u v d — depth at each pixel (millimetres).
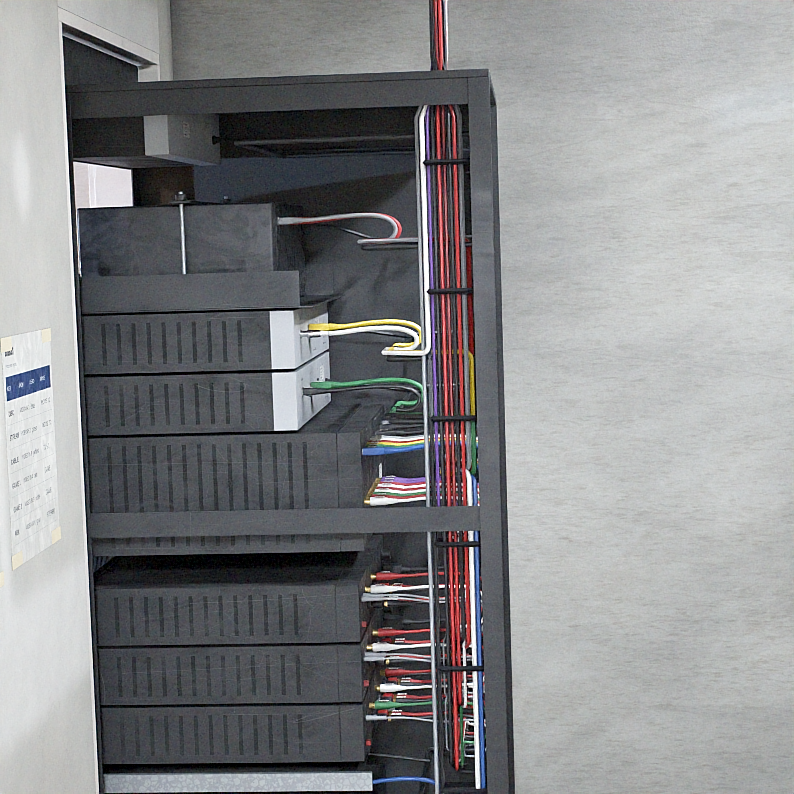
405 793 3135
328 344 3001
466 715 2732
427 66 3181
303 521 2533
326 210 3049
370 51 3186
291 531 2535
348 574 2683
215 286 2570
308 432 2598
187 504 2607
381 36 3182
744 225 3167
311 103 2477
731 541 3221
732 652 3240
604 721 3269
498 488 2507
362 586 2656
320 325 2725
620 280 3192
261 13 3194
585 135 3172
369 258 3052
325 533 2532
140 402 2598
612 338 3202
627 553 3237
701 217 3171
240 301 2569
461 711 2573
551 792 3288
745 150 3155
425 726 3121
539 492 3238
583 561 3244
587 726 3272
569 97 3168
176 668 2631
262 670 2622
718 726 3254
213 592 2616
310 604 2608
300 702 2622
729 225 3169
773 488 3206
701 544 3225
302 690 2620
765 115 3146
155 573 2741
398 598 2622
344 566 2748
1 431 2126
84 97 2499
